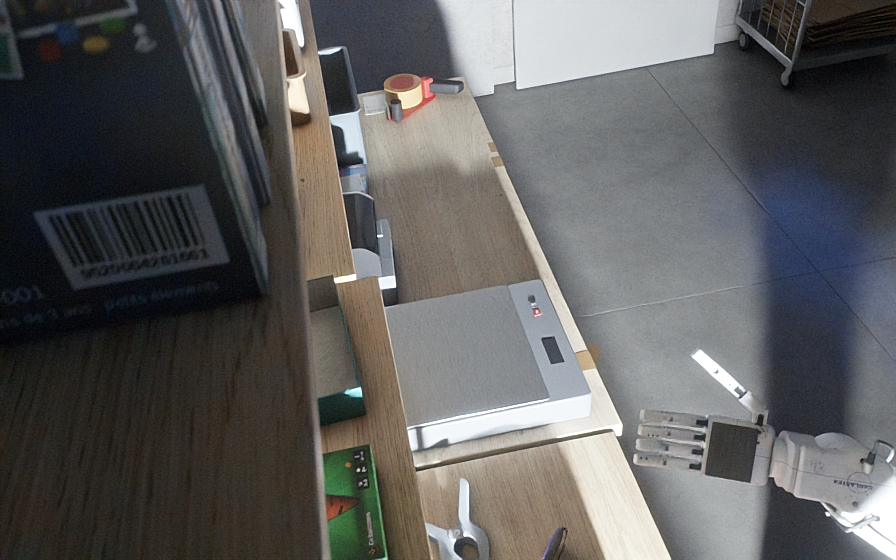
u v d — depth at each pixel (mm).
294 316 342
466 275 1726
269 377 317
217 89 317
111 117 284
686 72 4106
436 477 1348
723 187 3367
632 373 2659
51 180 296
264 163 407
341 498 742
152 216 313
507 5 3947
